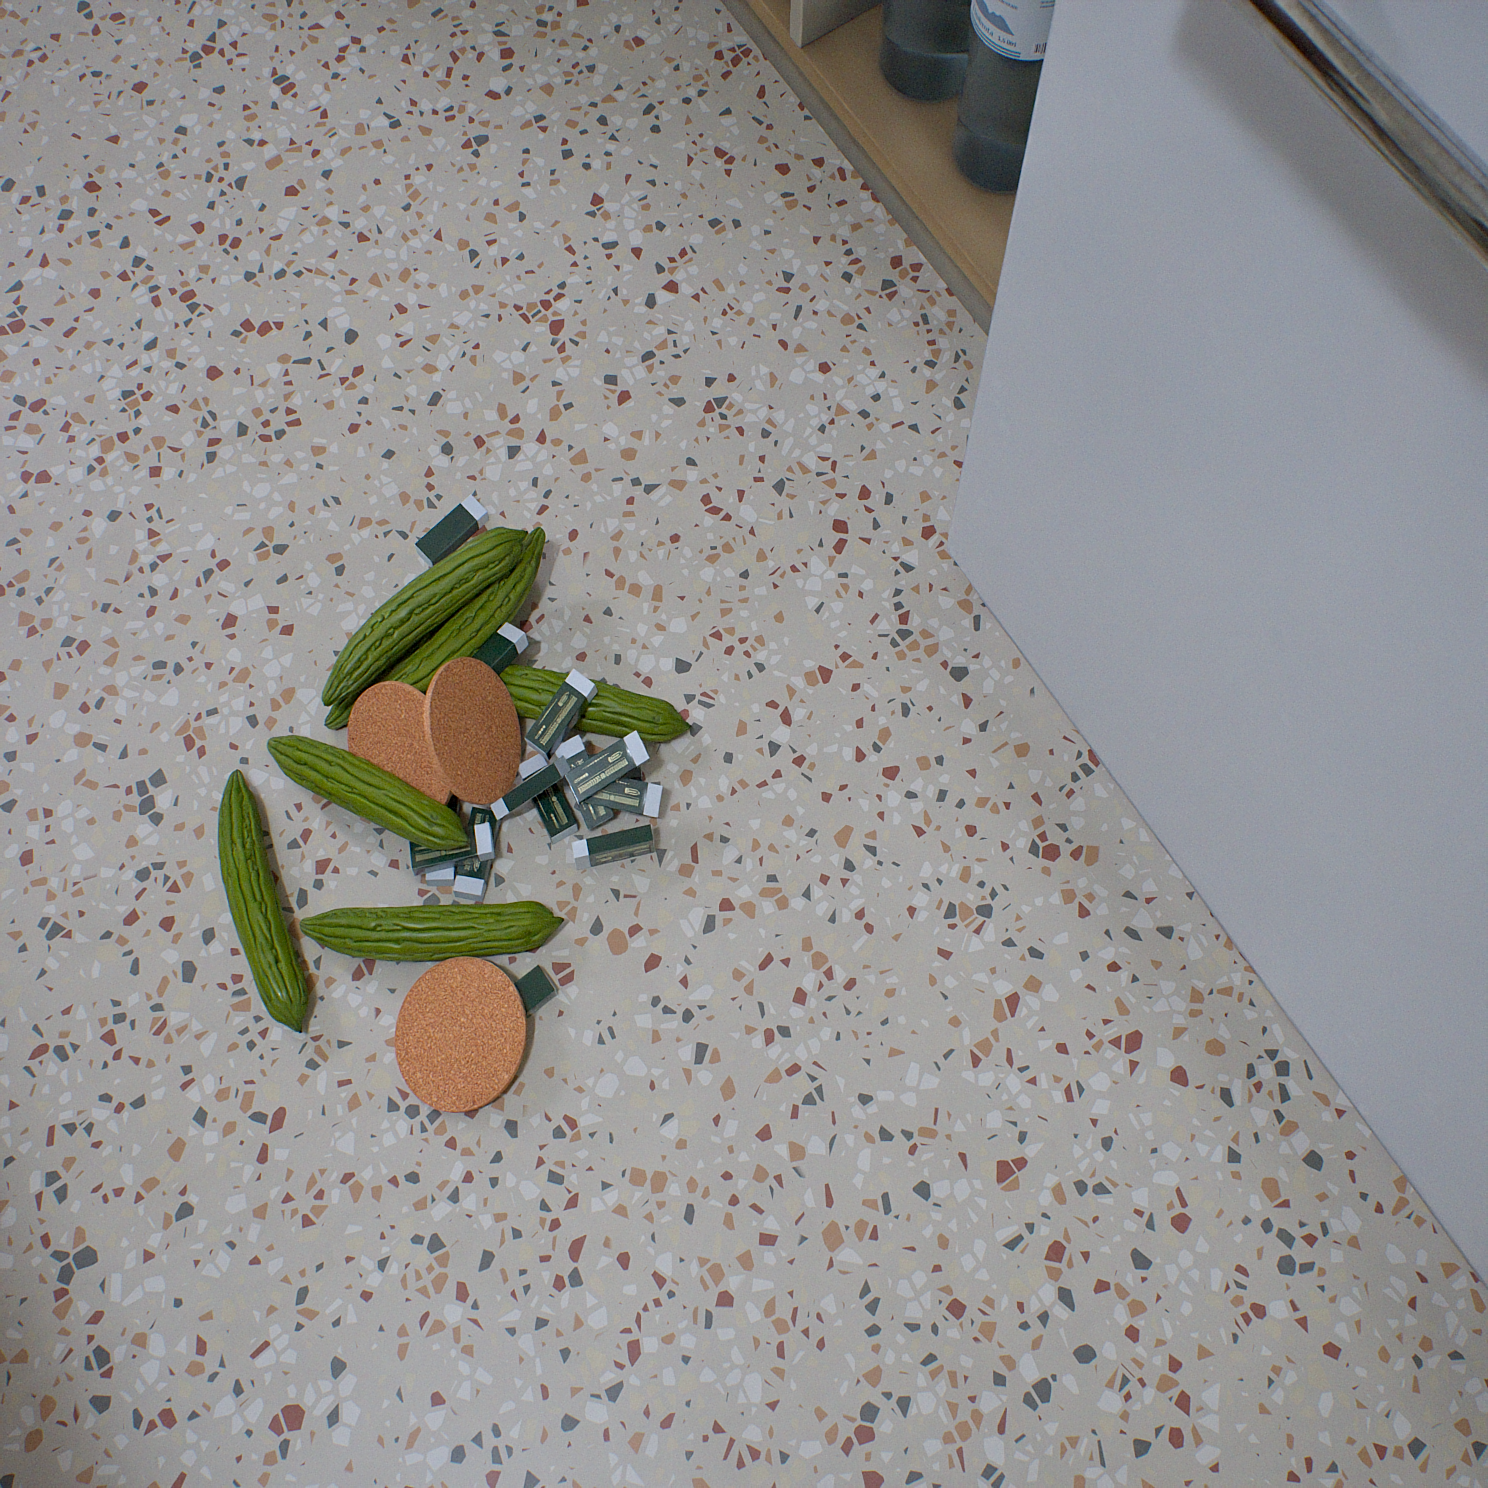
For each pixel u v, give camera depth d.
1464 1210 0.969
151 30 1.546
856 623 1.293
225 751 1.244
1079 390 0.930
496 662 1.226
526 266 1.435
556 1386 1.063
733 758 1.245
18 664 1.273
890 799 1.232
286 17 1.554
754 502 1.338
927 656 1.282
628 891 1.201
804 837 1.219
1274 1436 1.054
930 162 1.354
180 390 1.379
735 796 1.232
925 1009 1.167
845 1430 1.054
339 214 1.457
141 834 1.216
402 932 1.149
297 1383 1.063
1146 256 0.816
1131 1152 1.127
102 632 1.285
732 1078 1.146
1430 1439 1.054
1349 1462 1.048
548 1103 1.138
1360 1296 1.089
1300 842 0.943
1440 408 0.684
